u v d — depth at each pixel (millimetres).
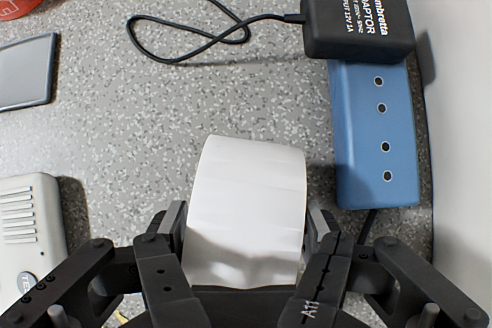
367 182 214
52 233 221
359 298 241
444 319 76
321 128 257
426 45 247
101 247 117
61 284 93
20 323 72
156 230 142
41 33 259
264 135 256
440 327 78
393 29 193
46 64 260
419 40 258
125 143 255
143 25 267
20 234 214
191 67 262
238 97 260
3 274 210
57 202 235
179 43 265
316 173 253
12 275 210
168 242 132
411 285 94
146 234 125
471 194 198
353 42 194
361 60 219
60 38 266
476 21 174
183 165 253
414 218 249
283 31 267
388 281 115
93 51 264
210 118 257
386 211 250
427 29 242
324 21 193
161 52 264
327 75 262
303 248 151
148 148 255
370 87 222
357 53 208
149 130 256
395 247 114
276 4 270
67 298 90
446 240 228
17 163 253
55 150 254
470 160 199
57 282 93
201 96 259
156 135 256
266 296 94
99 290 117
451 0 198
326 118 258
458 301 80
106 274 116
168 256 104
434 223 248
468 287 191
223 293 95
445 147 232
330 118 258
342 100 224
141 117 257
